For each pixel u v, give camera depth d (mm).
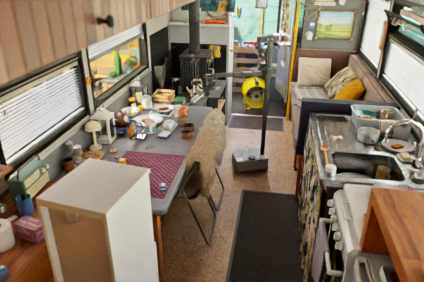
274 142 4635
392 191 1503
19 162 2085
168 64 4564
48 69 2277
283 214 3305
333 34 4774
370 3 4435
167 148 2809
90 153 2678
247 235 3048
